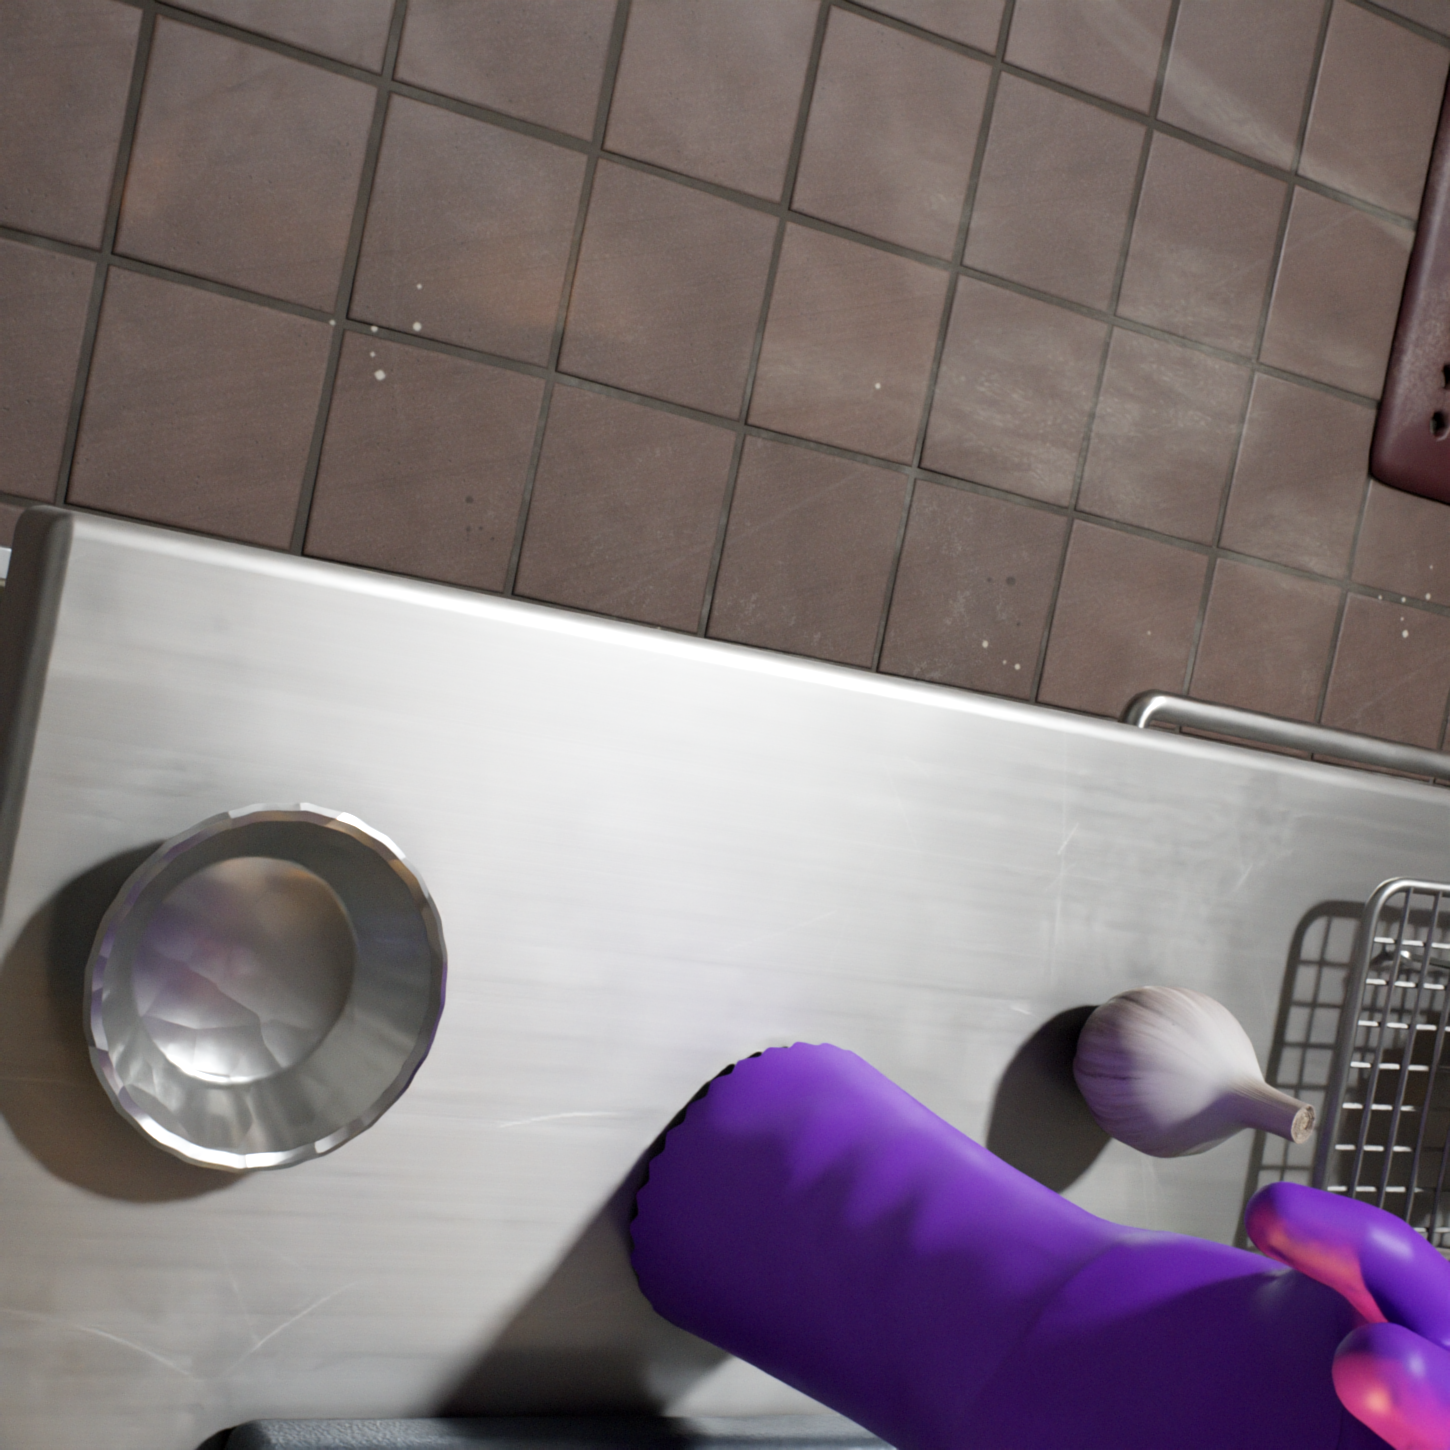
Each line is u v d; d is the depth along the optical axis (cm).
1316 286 187.8
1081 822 65.7
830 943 61.8
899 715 61.9
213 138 140.3
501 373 152.2
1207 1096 63.2
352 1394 56.4
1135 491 181.2
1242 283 183.7
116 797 51.3
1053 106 171.9
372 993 54.5
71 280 137.2
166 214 139.5
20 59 133.9
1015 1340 48.6
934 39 165.9
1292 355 187.5
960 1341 49.5
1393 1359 38.3
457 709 55.2
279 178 142.7
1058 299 174.9
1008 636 176.8
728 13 156.9
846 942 62.1
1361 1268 40.6
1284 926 70.4
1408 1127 74.6
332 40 143.2
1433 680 201.4
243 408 143.6
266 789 53.1
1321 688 194.8
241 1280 54.5
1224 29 179.2
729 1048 60.6
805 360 164.0
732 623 164.0
